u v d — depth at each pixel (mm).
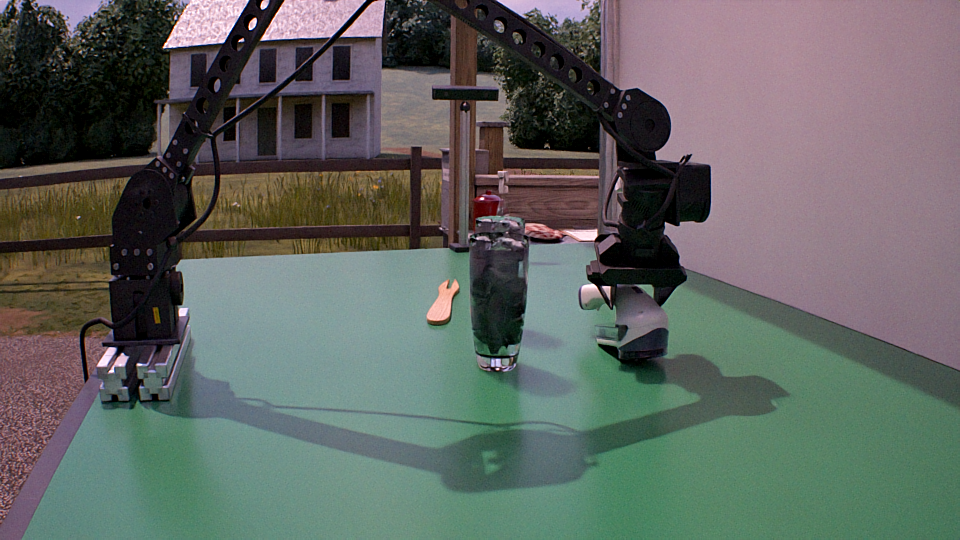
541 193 2757
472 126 2638
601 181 1836
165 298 763
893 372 798
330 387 778
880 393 729
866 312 982
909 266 884
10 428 2484
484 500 541
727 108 1340
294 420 681
